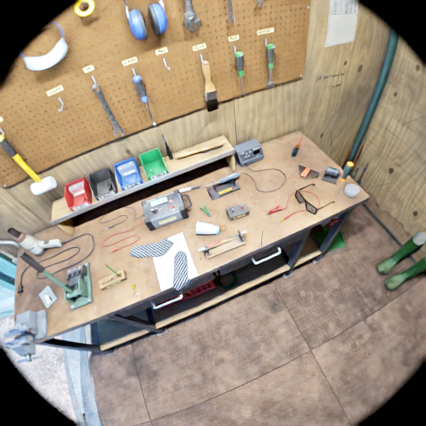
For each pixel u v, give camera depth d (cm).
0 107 67.7
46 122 80.8
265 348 151.1
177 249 104.4
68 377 150.8
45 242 108.9
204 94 99.6
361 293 162.4
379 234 187.3
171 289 96.4
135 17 61.4
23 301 97.7
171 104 97.3
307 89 120.9
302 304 164.7
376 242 183.6
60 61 67.6
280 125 134.5
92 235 115.4
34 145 85.0
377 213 190.6
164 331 164.9
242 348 153.1
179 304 157.8
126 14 65.3
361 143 177.9
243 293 175.3
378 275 167.8
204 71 86.9
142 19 62.2
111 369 153.2
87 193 104.5
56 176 102.1
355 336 146.4
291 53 98.7
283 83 112.4
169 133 110.2
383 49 115.2
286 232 102.4
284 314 162.5
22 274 106.1
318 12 88.0
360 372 132.7
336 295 164.6
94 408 137.1
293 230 102.5
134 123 97.2
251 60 95.0
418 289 155.8
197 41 81.1
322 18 90.9
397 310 150.6
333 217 107.7
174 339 161.8
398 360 131.2
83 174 107.7
